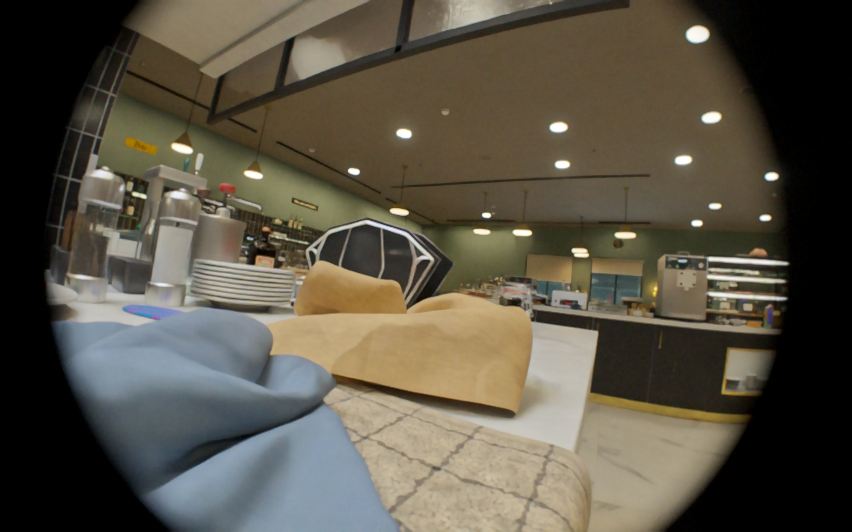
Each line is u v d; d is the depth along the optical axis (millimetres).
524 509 97
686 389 2629
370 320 225
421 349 209
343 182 8026
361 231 558
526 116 4039
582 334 776
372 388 221
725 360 2497
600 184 5954
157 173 1268
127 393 75
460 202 8542
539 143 4716
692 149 4052
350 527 69
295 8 1657
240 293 462
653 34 2359
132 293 454
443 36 1306
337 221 8497
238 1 1625
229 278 469
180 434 83
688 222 7402
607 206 7212
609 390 2965
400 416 169
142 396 78
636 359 2892
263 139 5801
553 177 5954
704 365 2585
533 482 114
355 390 201
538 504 100
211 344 120
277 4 1651
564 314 3293
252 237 5846
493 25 1191
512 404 194
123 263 451
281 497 80
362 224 559
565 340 621
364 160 6333
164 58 3414
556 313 3334
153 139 4754
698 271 2820
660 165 4731
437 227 11982
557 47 2771
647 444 2094
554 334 712
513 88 3503
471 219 10425
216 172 5735
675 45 2400
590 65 2920
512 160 5463
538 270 9976
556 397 245
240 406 100
